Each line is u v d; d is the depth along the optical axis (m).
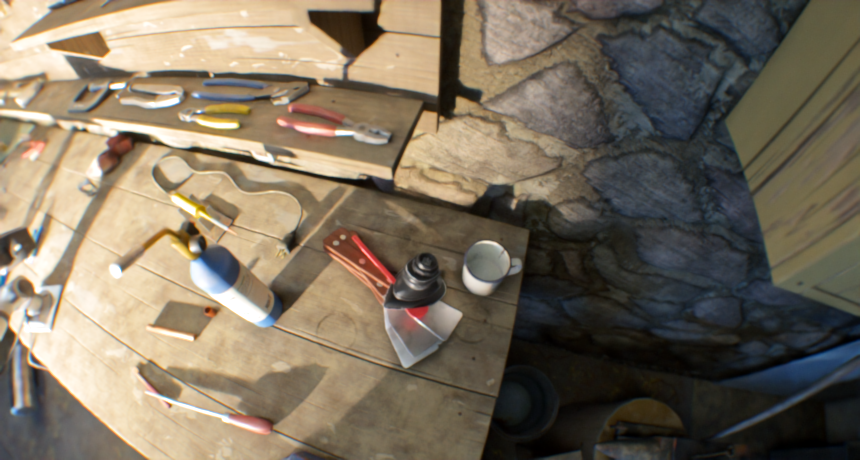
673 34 0.314
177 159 0.858
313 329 0.628
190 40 0.483
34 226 0.751
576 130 0.496
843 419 0.990
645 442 0.656
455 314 0.636
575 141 0.513
